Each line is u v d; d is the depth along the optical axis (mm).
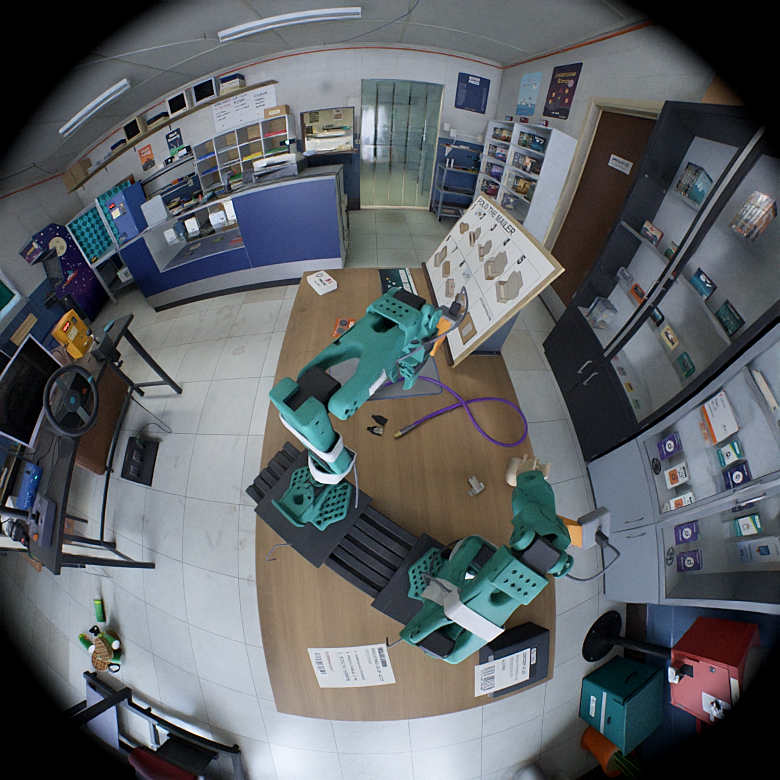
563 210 1431
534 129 1128
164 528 941
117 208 782
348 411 205
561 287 1767
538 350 1733
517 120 1335
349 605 331
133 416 1269
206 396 1402
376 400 535
